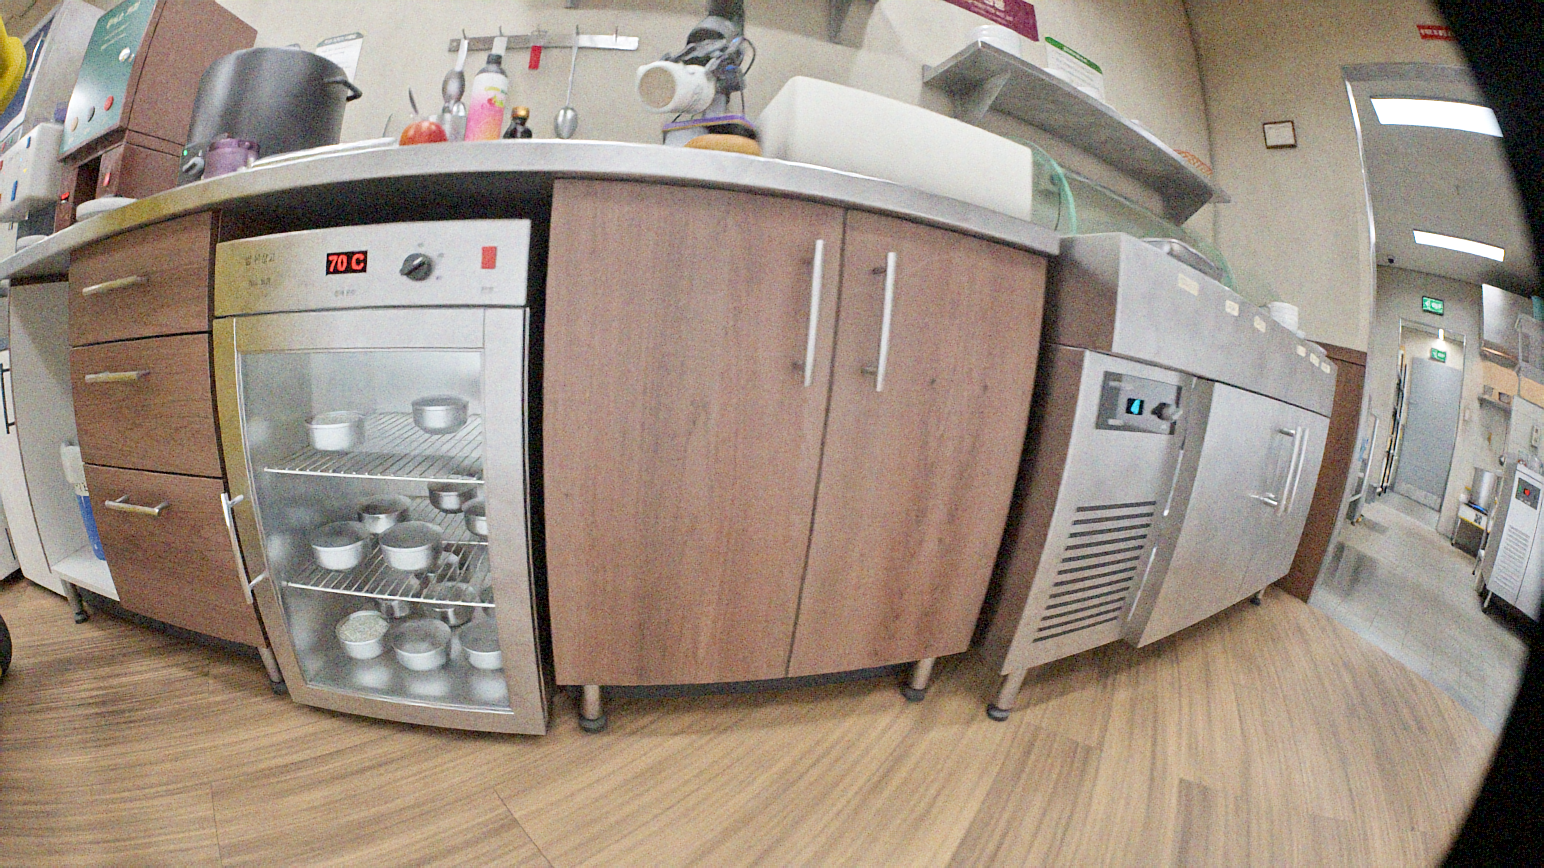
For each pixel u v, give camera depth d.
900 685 0.894
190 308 0.457
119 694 0.444
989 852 0.495
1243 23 0.807
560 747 0.700
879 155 0.567
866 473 0.668
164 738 0.428
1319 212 0.810
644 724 0.775
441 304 0.524
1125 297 0.527
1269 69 0.795
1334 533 0.847
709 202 0.551
